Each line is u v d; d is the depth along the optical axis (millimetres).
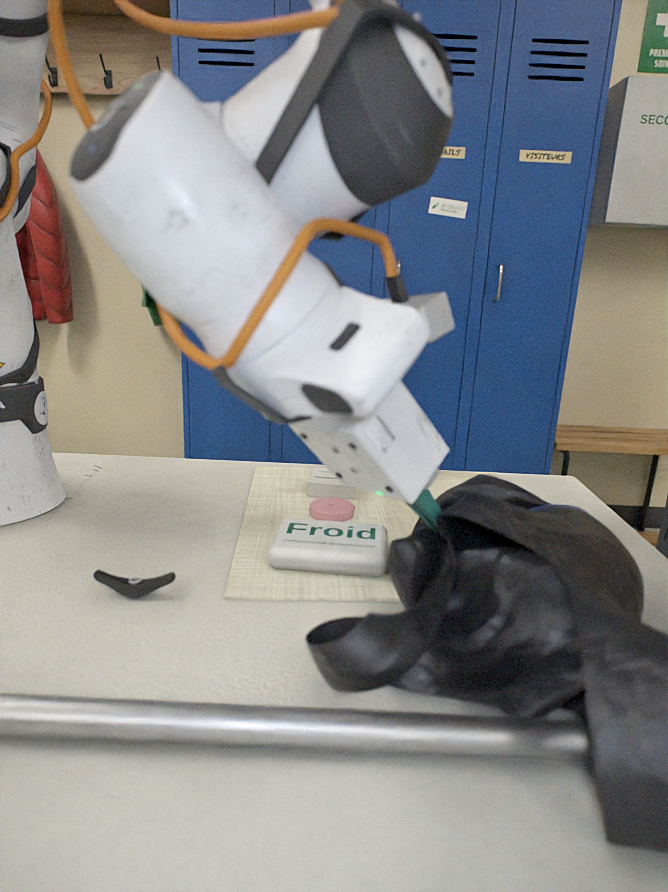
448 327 379
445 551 448
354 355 302
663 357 2331
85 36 2002
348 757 331
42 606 463
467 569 437
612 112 2028
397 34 291
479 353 1855
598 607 337
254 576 517
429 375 1876
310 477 719
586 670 304
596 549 398
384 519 650
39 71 554
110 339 2341
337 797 306
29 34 521
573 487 790
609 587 370
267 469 797
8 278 561
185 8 1602
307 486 702
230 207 282
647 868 276
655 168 2000
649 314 2285
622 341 2315
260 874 265
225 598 483
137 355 2358
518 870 272
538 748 326
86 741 334
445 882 265
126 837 279
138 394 2403
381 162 310
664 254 2222
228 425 1932
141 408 2419
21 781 307
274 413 339
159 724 327
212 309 304
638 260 2229
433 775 322
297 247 300
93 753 326
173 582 507
